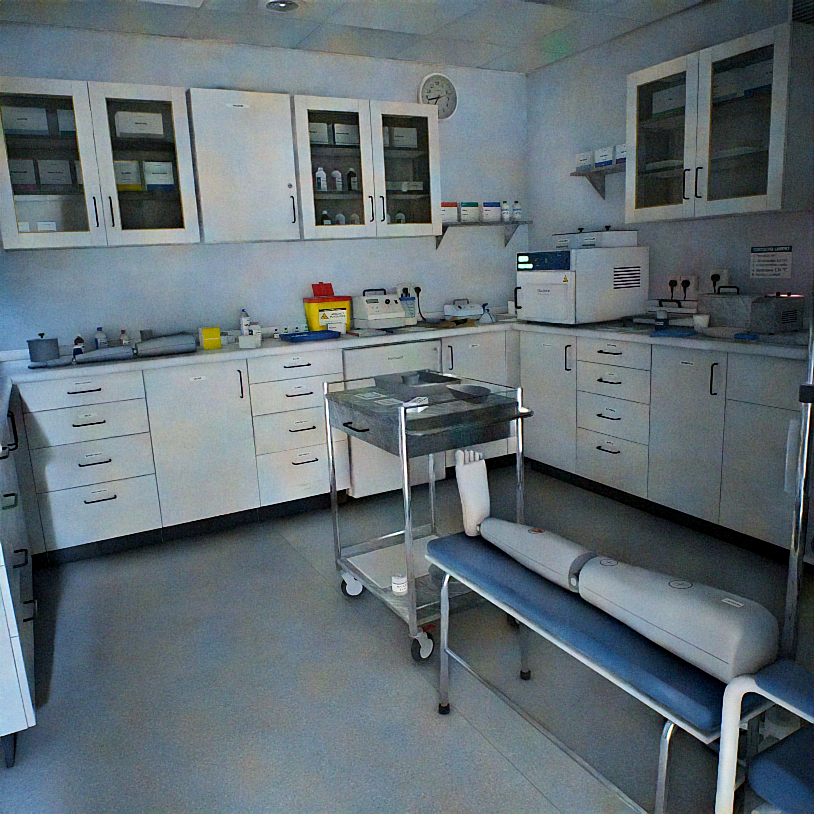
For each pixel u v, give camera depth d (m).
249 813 1.636
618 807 1.600
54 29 3.191
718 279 3.391
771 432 2.681
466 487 1.919
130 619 2.595
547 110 4.353
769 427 2.685
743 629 1.189
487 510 1.927
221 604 2.682
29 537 2.973
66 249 3.372
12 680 1.789
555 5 3.258
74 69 3.260
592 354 3.495
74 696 2.127
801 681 0.915
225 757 1.831
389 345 3.656
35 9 2.974
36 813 1.659
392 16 3.310
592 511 3.466
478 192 4.451
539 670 2.156
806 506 1.566
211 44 3.533
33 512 2.964
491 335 3.976
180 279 3.655
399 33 3.561
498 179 4.508
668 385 3.096
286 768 1.781
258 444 3.407
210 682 2.173
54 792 1.726
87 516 3.075
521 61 4.184
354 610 2.589
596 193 4.090
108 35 3.302
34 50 3.169
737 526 2.878
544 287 3.668
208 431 3.277
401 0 3.110
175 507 3.260
